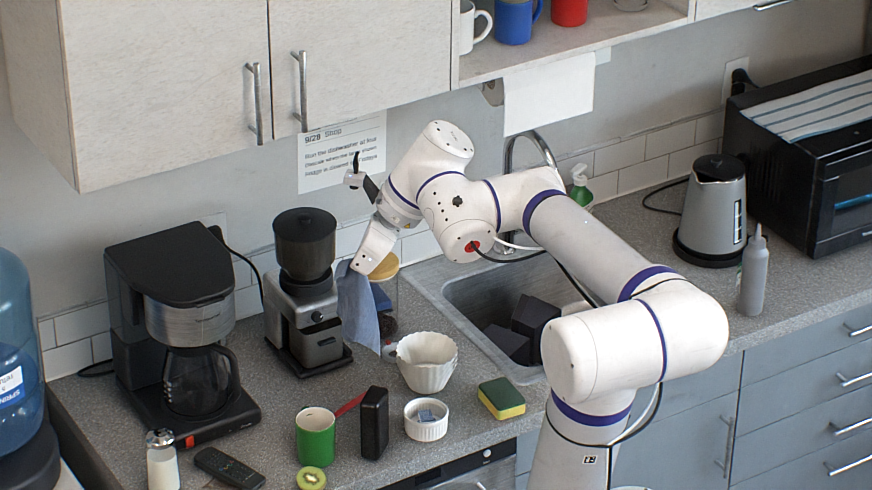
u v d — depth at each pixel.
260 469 3.894
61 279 4.044
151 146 3.599
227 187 4.156
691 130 4.802
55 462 3.857
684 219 4.517
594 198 4.736
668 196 4.774
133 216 4.064
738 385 4.424
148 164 3.614
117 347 4.013
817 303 4.394
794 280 4.471
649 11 4.178
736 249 4.512
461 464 4.032
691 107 4.778
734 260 4.506
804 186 4.466
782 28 4.815
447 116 4.384
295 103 3.724
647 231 4.641
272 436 3.982
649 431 4.335
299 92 3.717
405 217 3.598
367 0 3.700
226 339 4.263
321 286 4.077
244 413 3.974
